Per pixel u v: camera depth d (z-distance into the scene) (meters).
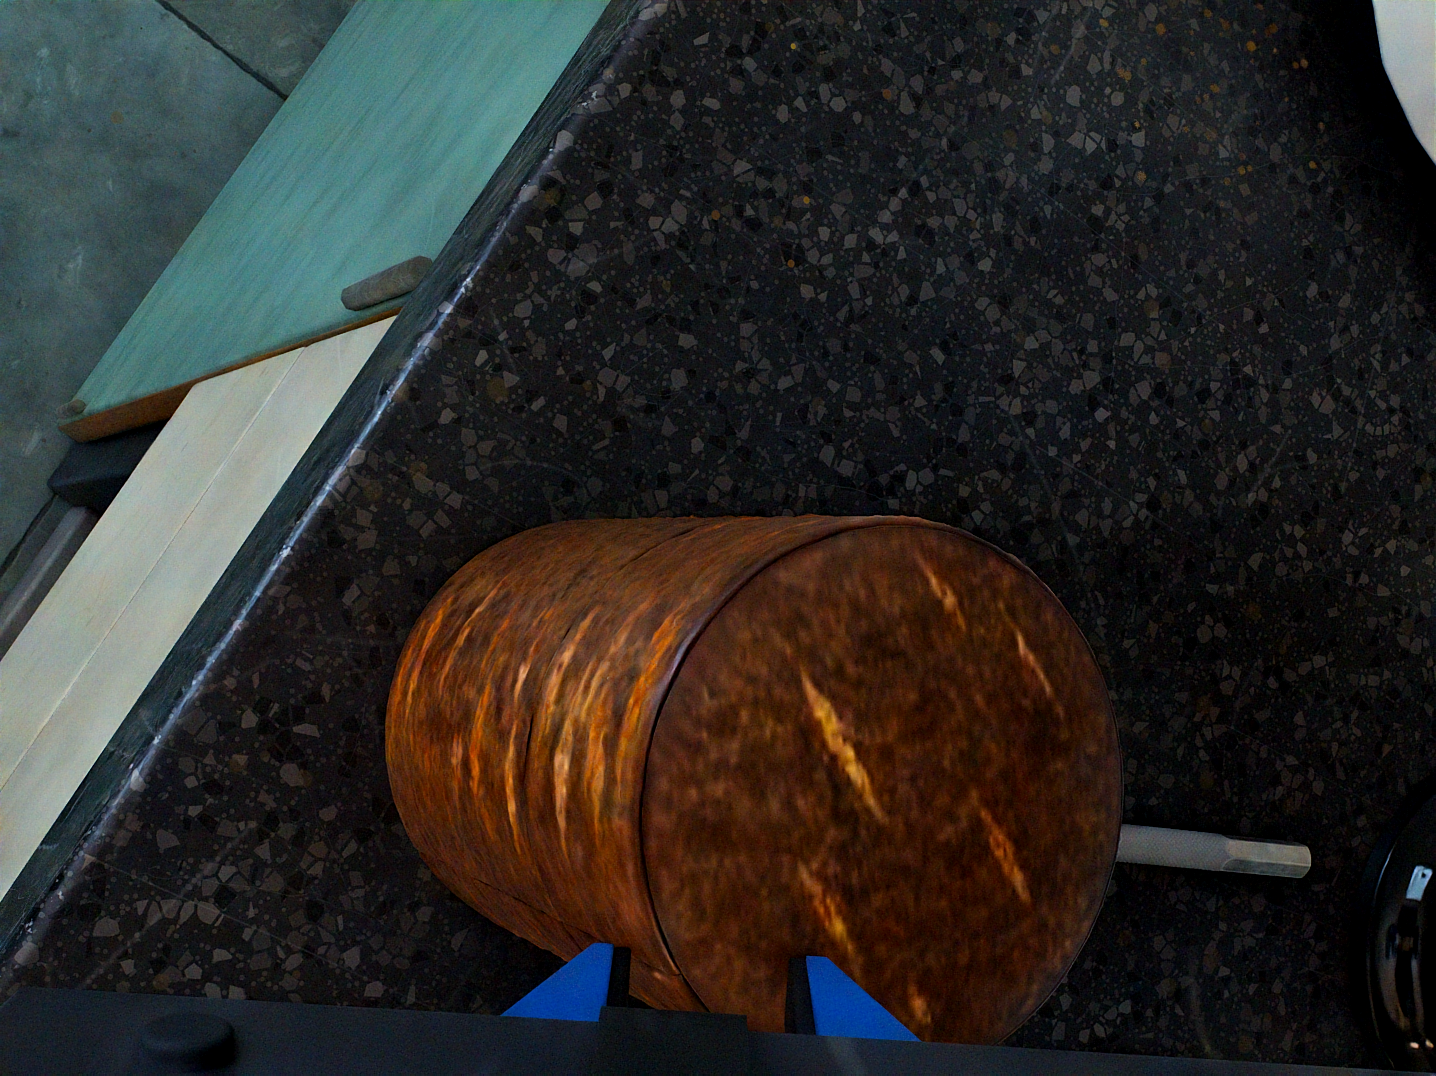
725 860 0.258
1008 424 0.416
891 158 0.404
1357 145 0.455
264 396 0.548
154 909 0.344
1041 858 0.278
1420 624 0.463
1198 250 0.436
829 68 0.398
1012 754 0.275
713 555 0.277
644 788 0.256
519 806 0.295
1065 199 0.422
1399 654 0.461
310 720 0.355
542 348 0.373
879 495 0.403
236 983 0.350
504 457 0.370
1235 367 0.441
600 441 0.378
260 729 0.351
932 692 0.270
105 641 0.518
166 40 1.147
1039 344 0.419
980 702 0.273
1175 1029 0.435
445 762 0.326
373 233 0.566
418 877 0.363
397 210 0.556
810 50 0.396
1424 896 0.449
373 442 0.360
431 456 0.364
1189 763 0.436
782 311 0.394
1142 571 0.430
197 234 1.039
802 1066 0.137
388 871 0.361
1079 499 0.423
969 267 0.412
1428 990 0.447
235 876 0.350
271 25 1.172
